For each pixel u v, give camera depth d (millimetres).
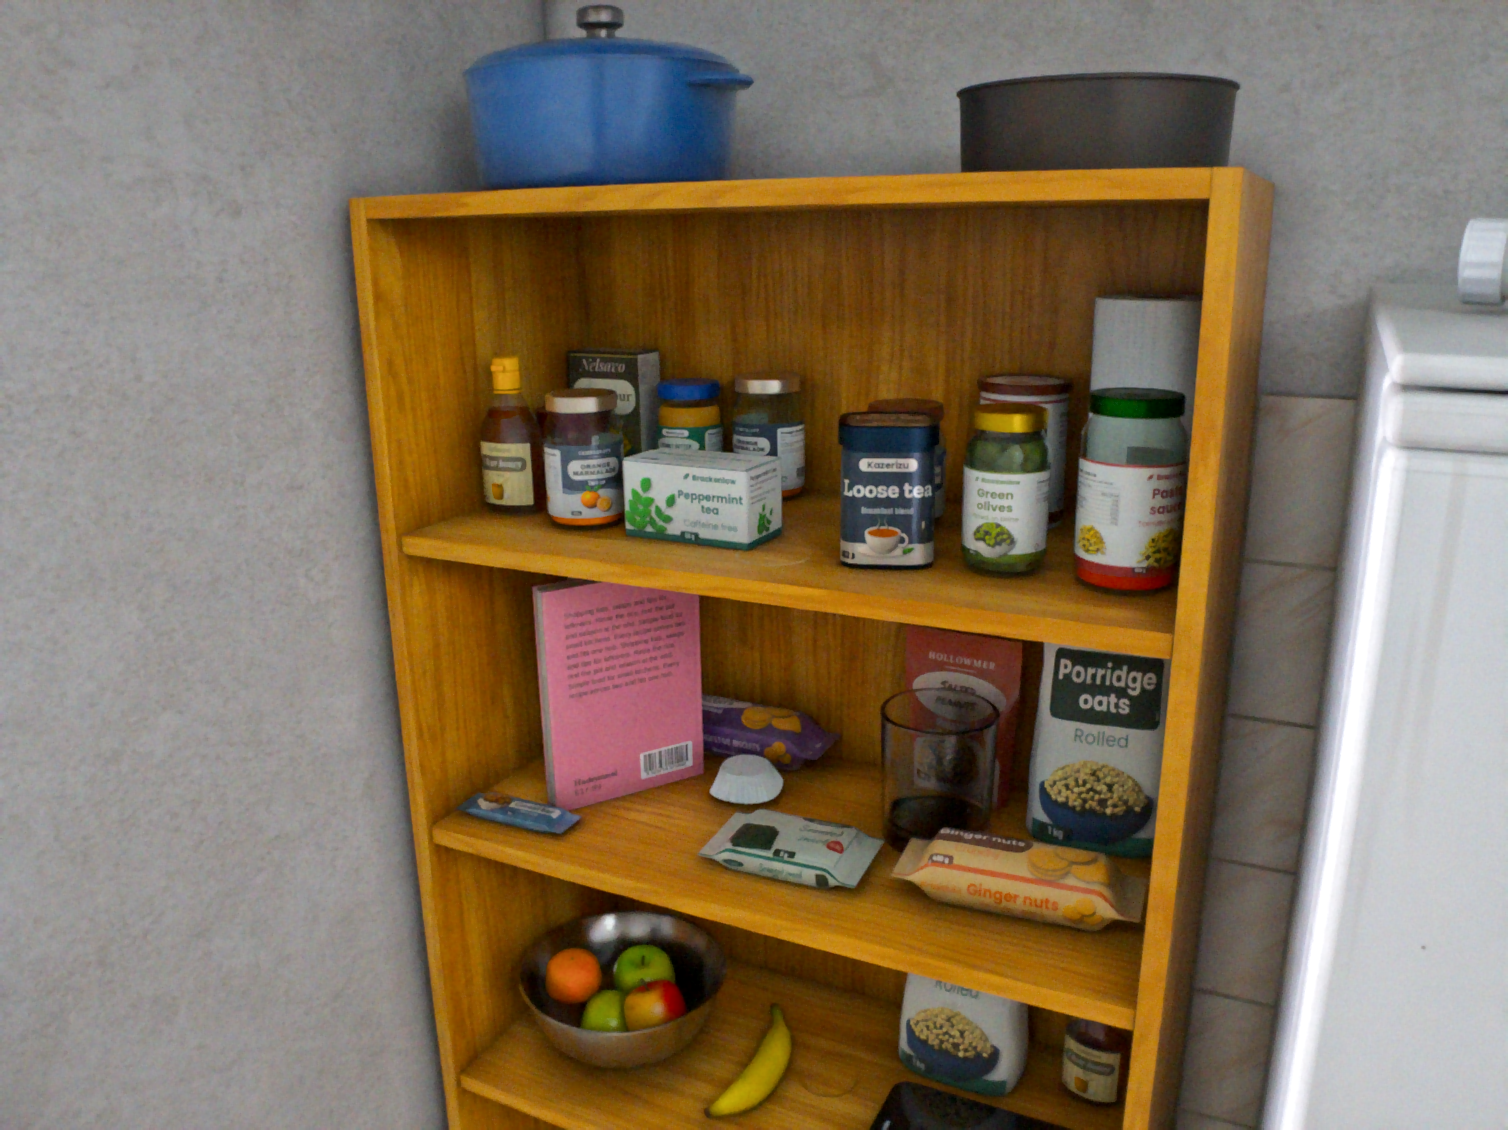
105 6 801
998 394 1028
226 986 1000
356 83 1019
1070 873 950
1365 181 941
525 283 1197
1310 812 801
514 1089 1217
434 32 1096
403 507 1075
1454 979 457
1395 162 927
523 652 1265
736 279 1205
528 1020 1327
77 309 813
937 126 1086
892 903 1013
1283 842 1108
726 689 1342
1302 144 955
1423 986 463
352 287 1045
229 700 973
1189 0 964
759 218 1177
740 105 1167
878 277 1137
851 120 1121
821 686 1284
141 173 845
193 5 864
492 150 975
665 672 1206
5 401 774
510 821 1150
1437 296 746
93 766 865
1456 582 421
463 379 1129
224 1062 1005
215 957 986
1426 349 428
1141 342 940
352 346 1053
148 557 889
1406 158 923
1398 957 465
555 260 1237
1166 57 984
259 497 979
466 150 1156
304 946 1079
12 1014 822
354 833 1124
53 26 770
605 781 1199
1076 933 963
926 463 915
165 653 912
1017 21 1030
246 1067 1029
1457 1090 467
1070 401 1085
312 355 1013
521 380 1125
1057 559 960
